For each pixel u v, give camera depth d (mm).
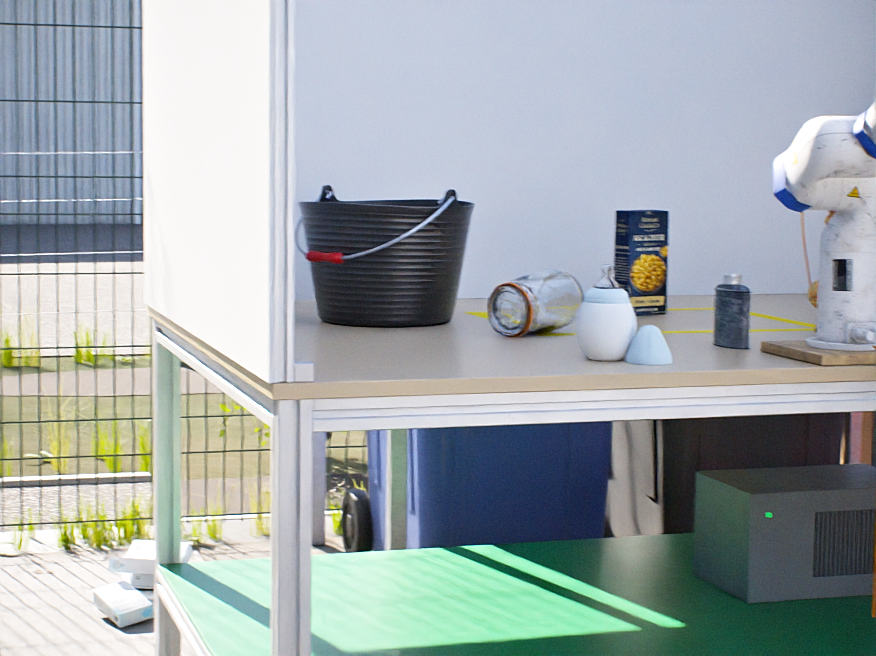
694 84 3937
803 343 2844
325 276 3208
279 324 2412
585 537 4218
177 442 3607
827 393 2691
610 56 3870
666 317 3447
